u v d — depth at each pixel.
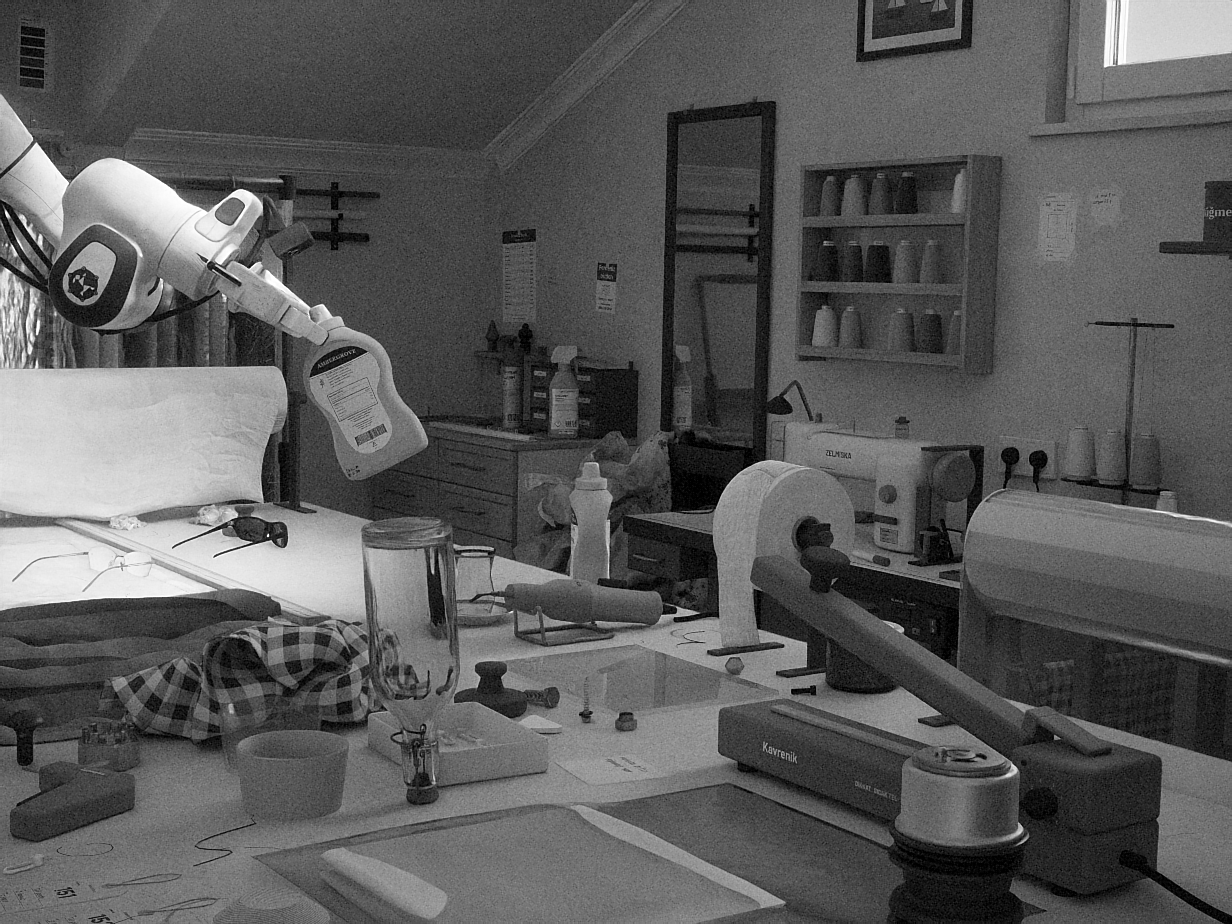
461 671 1.889
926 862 1.113
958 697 1.329
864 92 4.288
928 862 1.112
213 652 1.582
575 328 5.410
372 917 1.162
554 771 1.514
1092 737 1.251
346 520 3.027
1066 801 1.212
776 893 1.223
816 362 4.478
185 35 4.596
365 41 4.826
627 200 5.148
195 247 1.852
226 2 4.480
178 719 1.581
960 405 4.063
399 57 4.955
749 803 1.433
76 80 5.039
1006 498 1.650
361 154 5.485
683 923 1.094
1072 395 3.784
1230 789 1.502
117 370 2.937
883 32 4.214
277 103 5.071
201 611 1.965
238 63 4.798
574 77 5.258
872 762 1.379
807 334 4.399
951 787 1.106
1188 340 3.529
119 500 2.923
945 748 1.123
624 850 1.224
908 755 1.390
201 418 2.982
